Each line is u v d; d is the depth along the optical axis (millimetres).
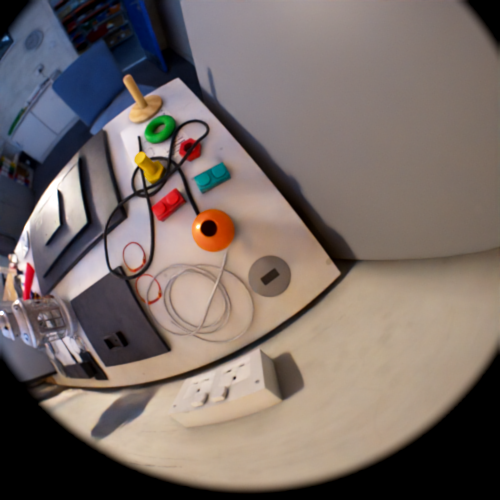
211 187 317
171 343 230
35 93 615
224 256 282
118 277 239
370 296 173
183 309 255
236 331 245
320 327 192
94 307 220
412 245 135
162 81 1487
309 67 136
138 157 263
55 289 230
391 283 158
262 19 124
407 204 125
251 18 133
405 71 62
